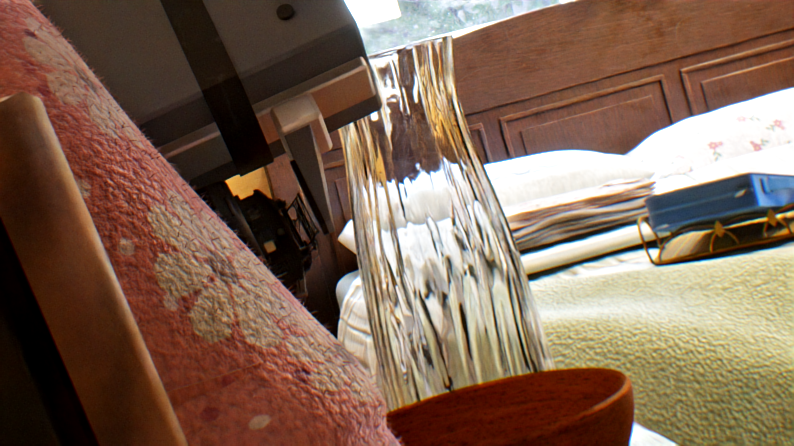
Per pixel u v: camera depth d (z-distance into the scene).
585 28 3.898
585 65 3.890
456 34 3.990
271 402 0.413
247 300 0.432
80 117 0.443
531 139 3.867
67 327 0.238
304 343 0.432
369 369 2.728
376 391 0.442
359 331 2.875
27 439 0.248
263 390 0.415
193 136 0.582
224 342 0.420
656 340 1.850
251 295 0.435
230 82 0.570
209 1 0.593
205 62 0.576
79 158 0.434
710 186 2.372
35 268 0.237
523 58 3.876
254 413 0.411
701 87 3.923
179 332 0.417
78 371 0.238
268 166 3.778
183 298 0.423
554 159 3.448
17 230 0.236
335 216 3.808
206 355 0.417
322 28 0.576
